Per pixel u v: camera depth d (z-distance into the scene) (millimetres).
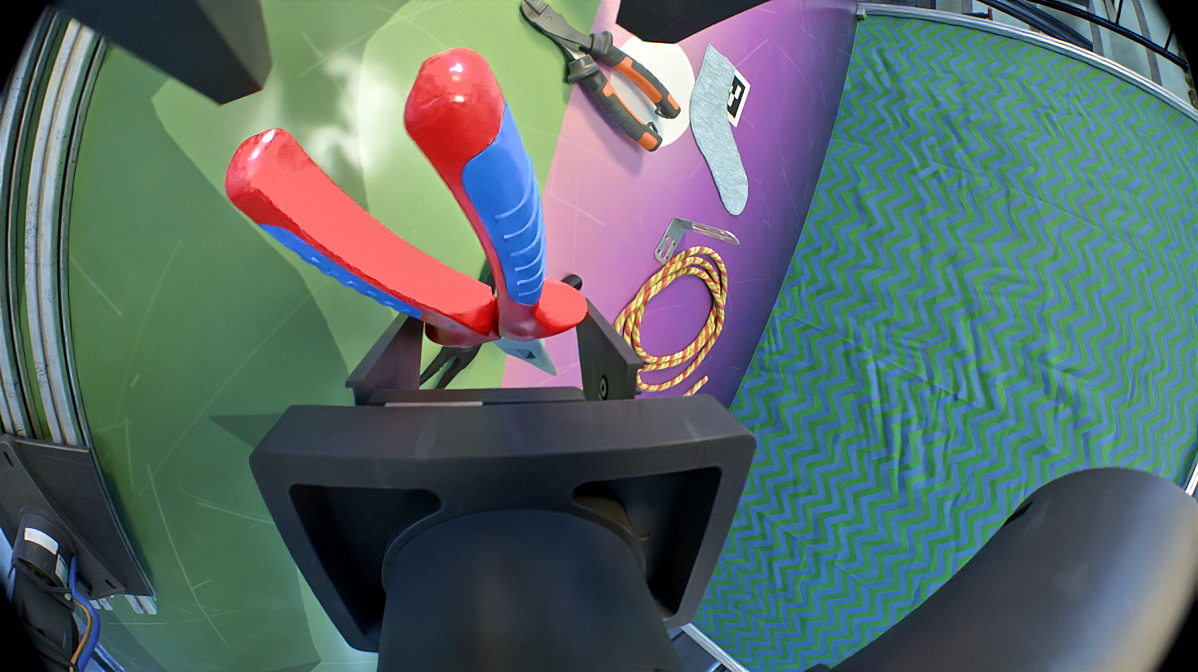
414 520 66
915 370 543
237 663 265
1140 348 221
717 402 89
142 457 171
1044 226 367
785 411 713
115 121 93
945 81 469
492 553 57
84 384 122
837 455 630
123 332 145
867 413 599
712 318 594
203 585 226
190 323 187
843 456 621
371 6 183
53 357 85
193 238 171
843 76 612
